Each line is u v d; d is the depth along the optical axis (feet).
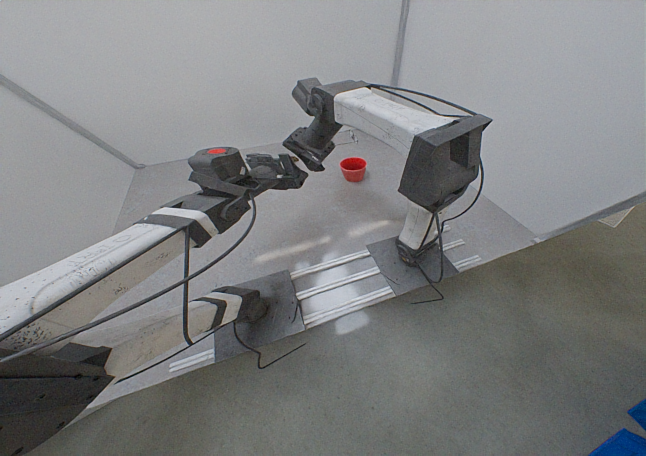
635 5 1.082
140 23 1.864
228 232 2.226
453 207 2.431
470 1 1.772
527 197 2.065
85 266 0.580
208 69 2.309
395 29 2.561
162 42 2.012
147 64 2.113
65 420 0.516
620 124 1.305
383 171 2.903
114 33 1.866
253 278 1.877
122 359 0.656
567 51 1.377
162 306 1.723
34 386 0.449
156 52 2.059
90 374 0.548
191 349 1.519
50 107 2.148
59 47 1.834
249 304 1.281
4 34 1.684
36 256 1.588
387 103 0.884
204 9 1.915
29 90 2.004
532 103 1.683
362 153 3.211
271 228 2.255
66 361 0.498
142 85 2.245
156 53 2.065
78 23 1.755
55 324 0.501
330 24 2.311
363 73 2.908
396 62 2.872
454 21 1.968
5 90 1.891
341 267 1.939
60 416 0.505
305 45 2.406
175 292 1.800
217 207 0.919
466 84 2.135
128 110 2.400
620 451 2.437
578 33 1.300
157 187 2.730
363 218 2.335
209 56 2.215
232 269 1.938
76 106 2.220
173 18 1.902
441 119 0.781
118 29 1.853
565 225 1.799
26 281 0.523
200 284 1.845
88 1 1.677
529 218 2.143
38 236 1.651
